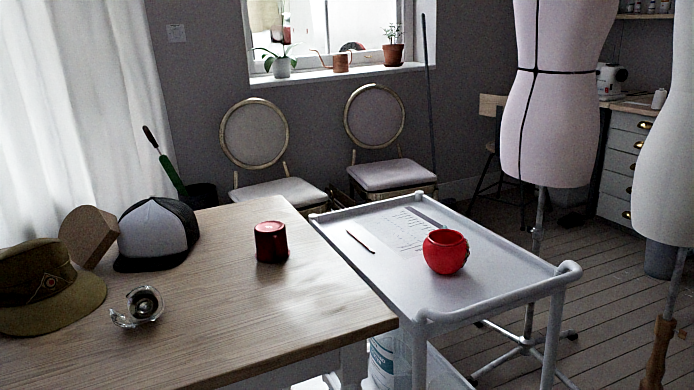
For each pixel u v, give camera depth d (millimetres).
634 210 1187
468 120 3320
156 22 2355
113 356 881
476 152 3438
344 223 1502
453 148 3342
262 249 1177
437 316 921
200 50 2477
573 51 1371
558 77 1417
